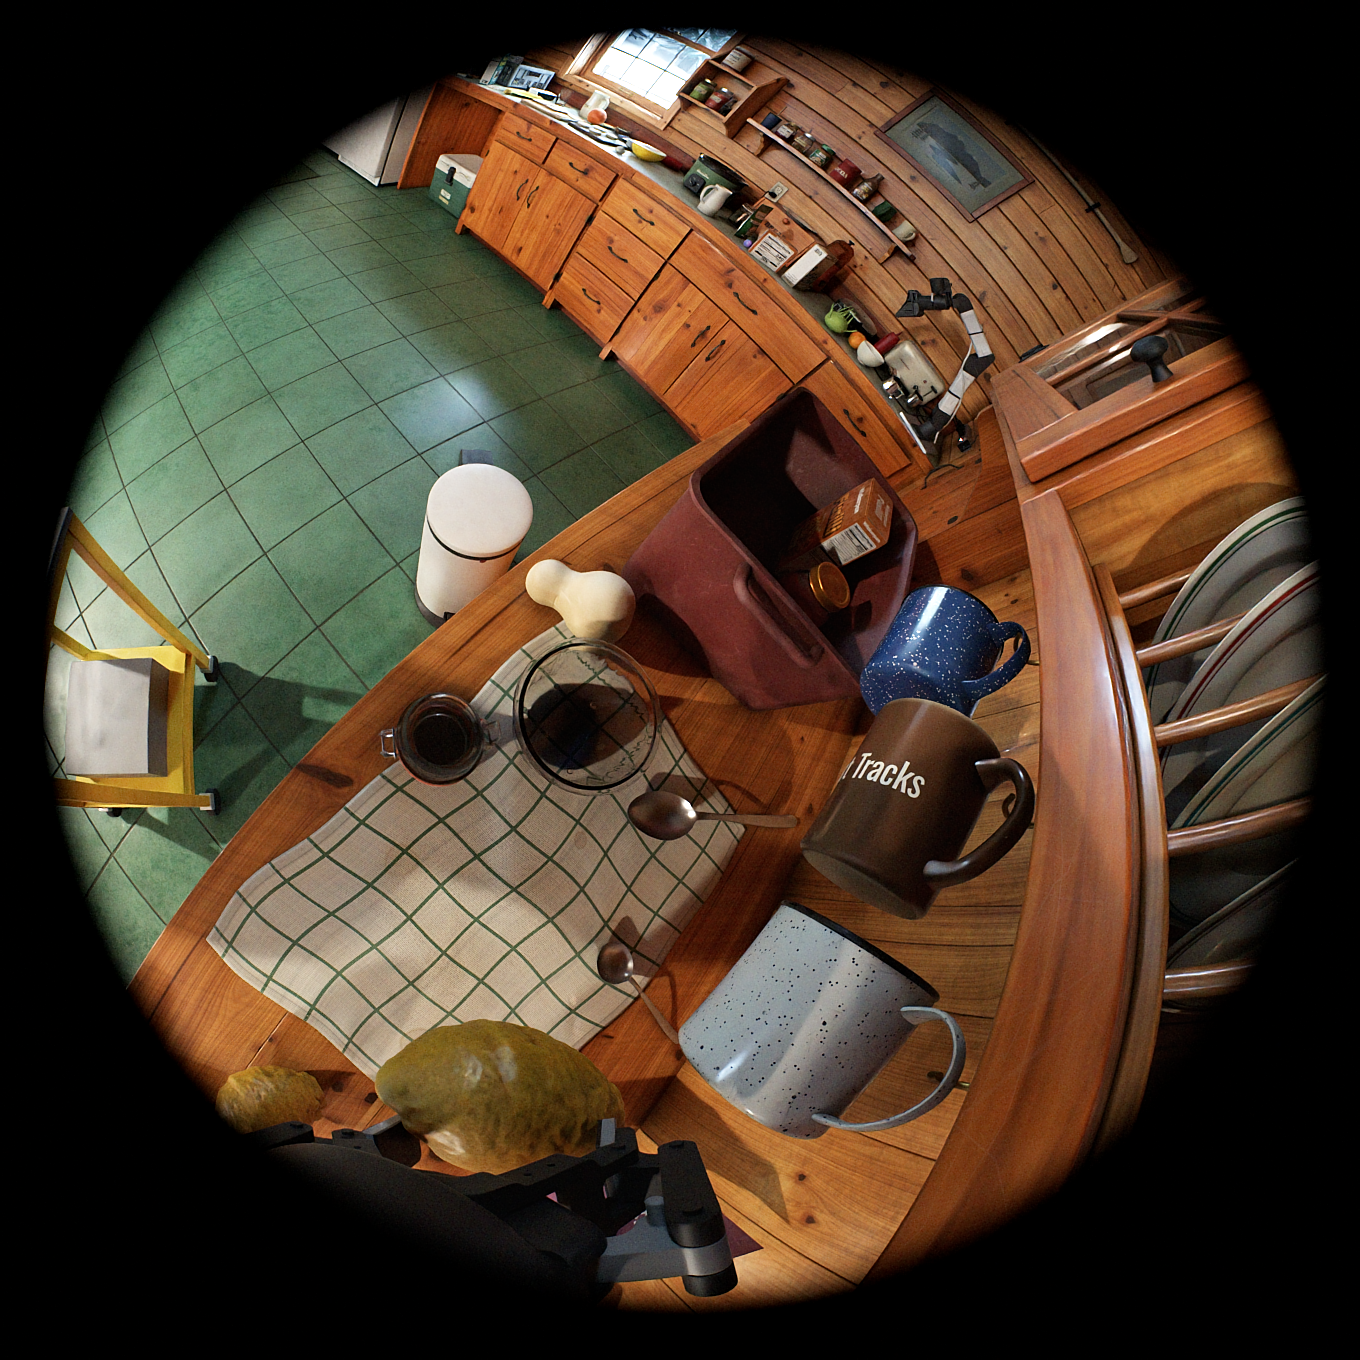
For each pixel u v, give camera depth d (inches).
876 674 11.08
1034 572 7.09
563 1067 5.18
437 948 12.81
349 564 43.71
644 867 18.29
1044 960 2.78
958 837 7.28
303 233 42.03
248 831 10.15
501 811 15.75
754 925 20.52
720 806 21.28
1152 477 6.63
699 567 17.68
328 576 41.93
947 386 67.19
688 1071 15.59
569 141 42.62
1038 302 46.15
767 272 51.15
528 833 16.08
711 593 18.46
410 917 12.66
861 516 22.29
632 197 48.61
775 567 27.41
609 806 18.25
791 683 20.09
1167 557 7.40
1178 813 6.49
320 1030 9.17
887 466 64.46
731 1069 4.87
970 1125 2.01
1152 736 5.13
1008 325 52.45
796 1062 4.70
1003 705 20.06
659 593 20.23
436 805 14.44
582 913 16.19
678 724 21.28
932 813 7.25
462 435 55.99
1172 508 6.65
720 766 21.98
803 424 25.46
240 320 35.38
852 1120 9.69
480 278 64.76
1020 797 6.43
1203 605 5.67
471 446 56.48
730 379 67.54
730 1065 4.92
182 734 23.61
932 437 67.17
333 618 41.51
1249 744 3.23
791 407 24.65
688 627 21.01
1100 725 4.03
